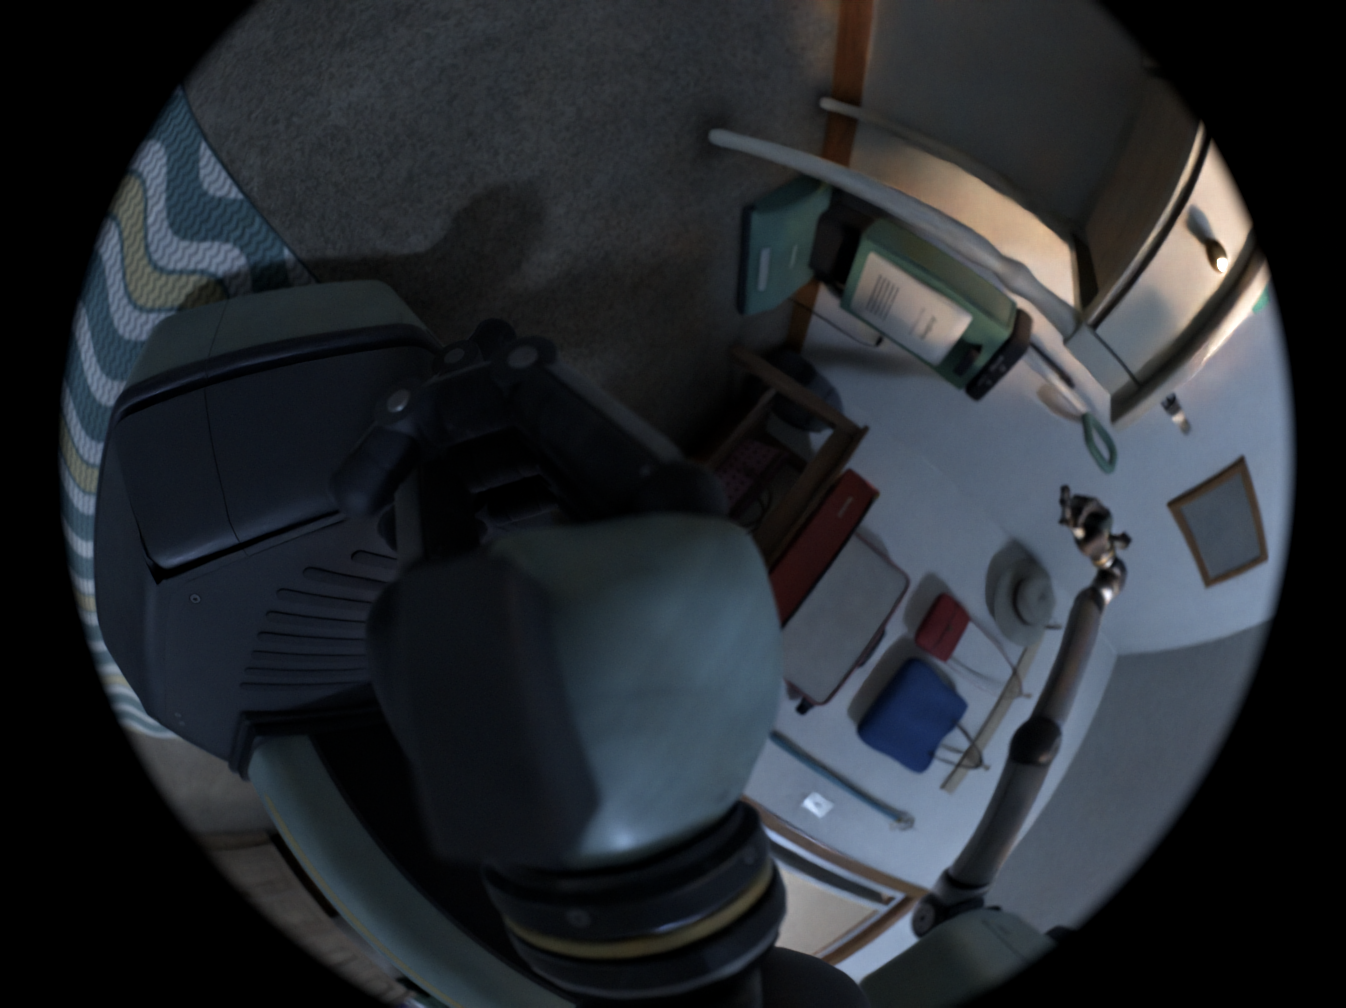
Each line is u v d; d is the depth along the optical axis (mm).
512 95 241
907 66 395
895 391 1207
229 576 85
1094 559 371
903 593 1048
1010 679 910
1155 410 391
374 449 68
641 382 815
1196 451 280
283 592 120
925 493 1271
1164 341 149
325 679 171
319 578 141
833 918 880
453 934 71
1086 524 391
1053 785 610
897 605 1030
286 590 122
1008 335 543
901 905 548
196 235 77
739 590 54
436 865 132
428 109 194
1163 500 434
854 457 1359
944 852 638
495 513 114
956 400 1007
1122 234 186
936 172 563
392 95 157
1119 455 556
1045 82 195
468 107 220
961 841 641
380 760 192
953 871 214
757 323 1111
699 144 468
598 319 584
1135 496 540
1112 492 624
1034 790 218
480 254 354
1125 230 177
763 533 860
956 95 377
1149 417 417
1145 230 114
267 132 85
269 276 169
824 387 1320
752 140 433
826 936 752
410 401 75
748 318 1036
